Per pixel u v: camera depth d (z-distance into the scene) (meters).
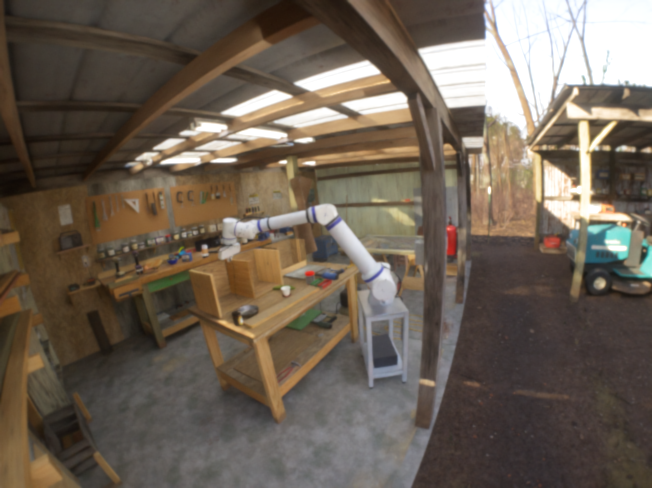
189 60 0.678
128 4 0.360
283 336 2.270
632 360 1.328
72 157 1.509
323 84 1.122
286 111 1.236
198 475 1.105
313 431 1.489
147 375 2.019
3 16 0.182
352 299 2.432
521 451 1.054
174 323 2.684
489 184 8.005
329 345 2.176
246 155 3.109
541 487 0.794
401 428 1.441
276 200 5.050
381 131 2.170
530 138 4.059
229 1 0.460
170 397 1.765
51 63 0.426
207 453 1.276
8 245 1.150
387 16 0.515
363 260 1.637
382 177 5.338
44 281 1.832
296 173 2.707
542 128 3.391
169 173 3.179
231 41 0.573
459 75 0.986
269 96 1.220
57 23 0.300
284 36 0.517
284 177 5.215
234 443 1.378
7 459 0.231
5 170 1.163
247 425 1.541
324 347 2.108
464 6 0.494
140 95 0.875
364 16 0.398
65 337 1.985
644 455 0.636
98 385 1.765
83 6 0.301
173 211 3.231
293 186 2.673
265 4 0.498
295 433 1.476
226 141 2.133
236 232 1.667
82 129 1.032
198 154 2.699
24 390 0.476
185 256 2.871
